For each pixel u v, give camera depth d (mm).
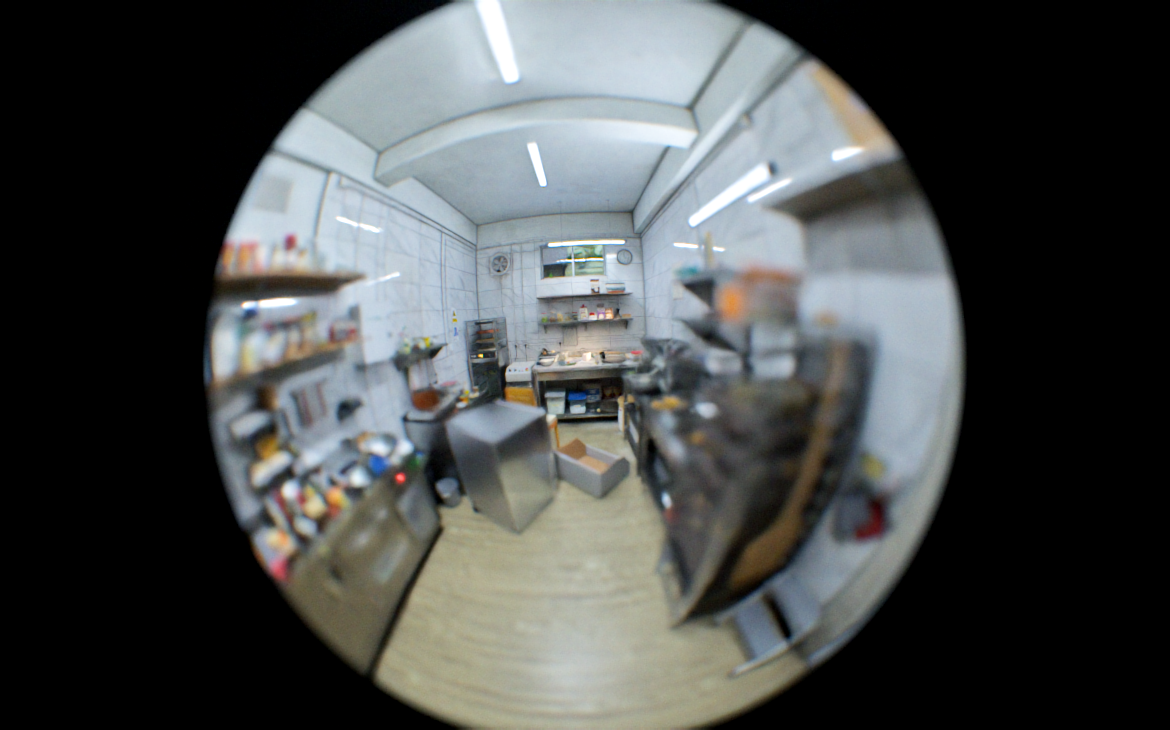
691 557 837
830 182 356
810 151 466
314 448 810
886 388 390
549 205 3252
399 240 1747
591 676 500
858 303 513
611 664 573
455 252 2987
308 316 741
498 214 3326
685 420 942
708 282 1651
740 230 1259
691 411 1769
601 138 1371
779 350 893
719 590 688
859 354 535
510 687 383
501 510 1609
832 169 294
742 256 1308
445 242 2673
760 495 567
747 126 762
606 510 1873
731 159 1081
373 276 1470
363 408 1372
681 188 1956
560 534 1619
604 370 3381
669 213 2402
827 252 625
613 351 4089
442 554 1272
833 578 364
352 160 798
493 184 2354
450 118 1042
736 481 686
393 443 1223
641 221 3190
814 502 665
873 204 282
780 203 653
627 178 2478
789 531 546
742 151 941
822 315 627
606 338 4084
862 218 368
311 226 704
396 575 782
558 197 2996
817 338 424
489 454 1470
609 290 3749
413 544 1065
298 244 637
